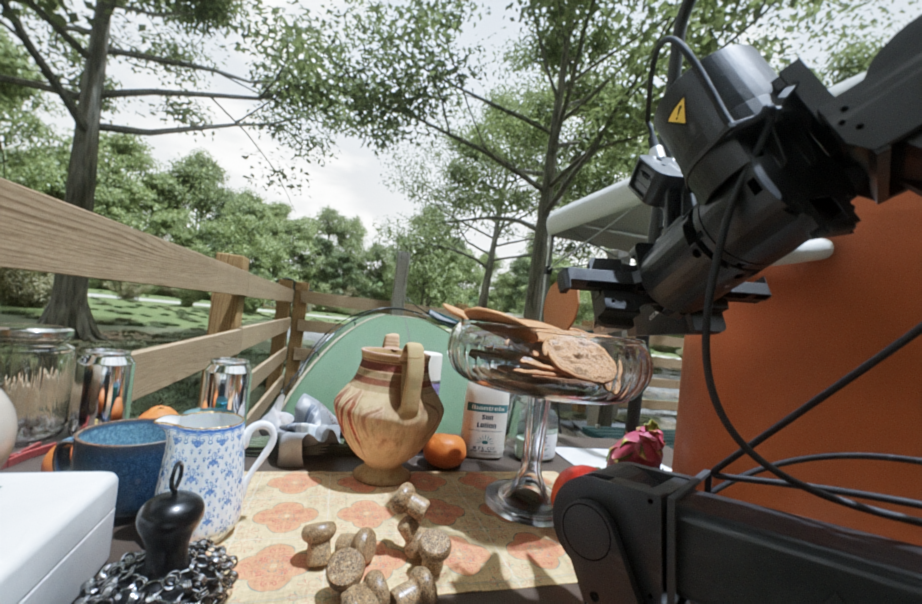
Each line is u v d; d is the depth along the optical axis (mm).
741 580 193
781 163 201
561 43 10787
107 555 317
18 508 257
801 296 346
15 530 235
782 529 194
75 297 6435
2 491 275
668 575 211
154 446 378
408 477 550
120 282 22839
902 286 303
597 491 244
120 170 42608
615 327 302
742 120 199
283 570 336
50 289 11872
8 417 370
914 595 153
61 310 6326
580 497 252
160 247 1161
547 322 624
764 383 365
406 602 296
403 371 513
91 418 547
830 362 328
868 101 168
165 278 1218
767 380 363
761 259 220
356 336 2299
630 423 1038
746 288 305
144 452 372
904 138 163
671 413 6528
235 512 368
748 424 375
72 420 546
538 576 369
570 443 836
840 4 7649
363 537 352
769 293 307
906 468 297
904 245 303
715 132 214
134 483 370
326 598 310
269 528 395
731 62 217
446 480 564
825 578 172
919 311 297
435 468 607
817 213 190
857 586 165
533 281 9774
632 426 1035
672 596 208
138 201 45221
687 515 214
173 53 10223
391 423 484
